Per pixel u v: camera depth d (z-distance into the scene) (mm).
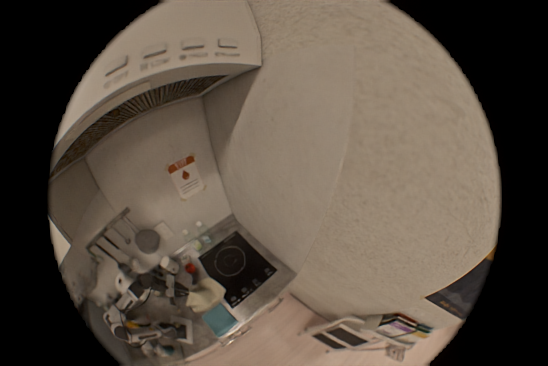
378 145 133
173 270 544
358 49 63
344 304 434
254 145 327
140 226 400
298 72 141
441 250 79
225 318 413
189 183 554
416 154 92
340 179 210
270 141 278
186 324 336
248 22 78
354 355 435
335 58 92
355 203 208
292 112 198
